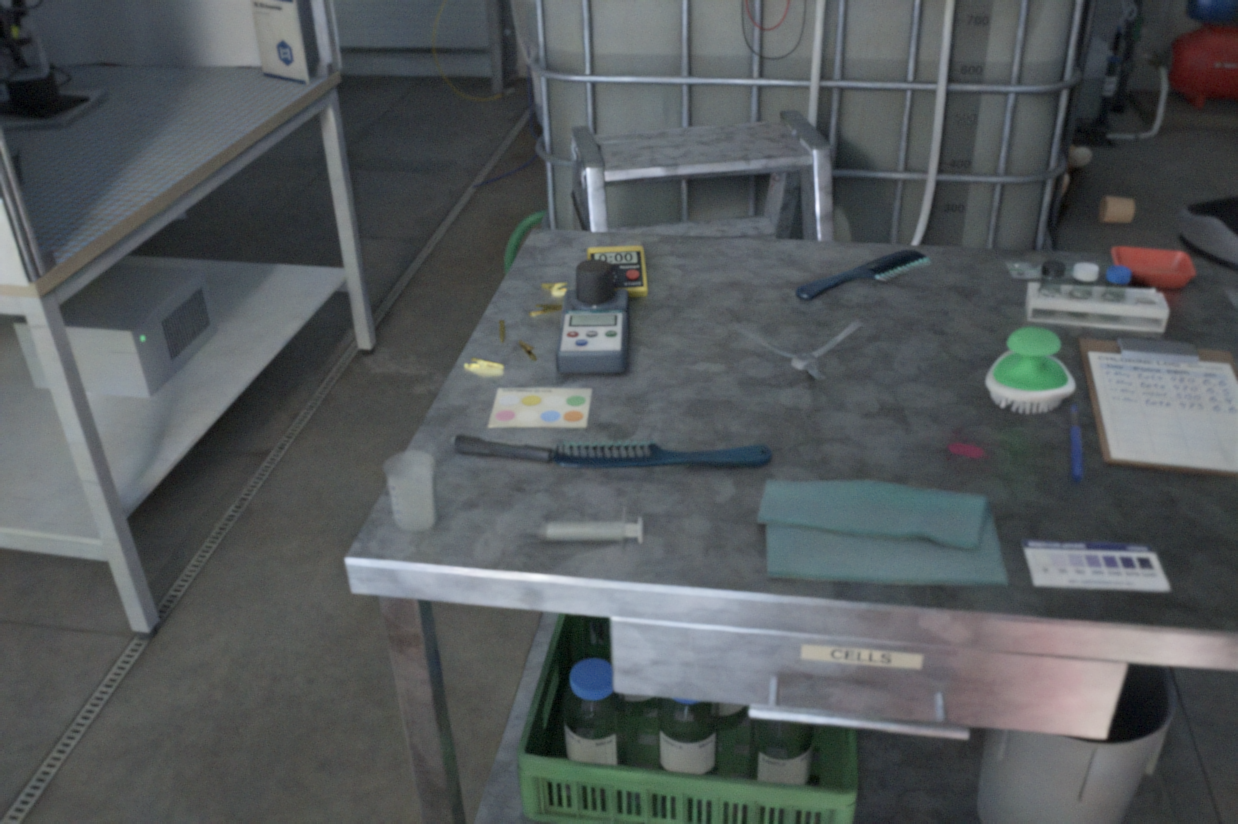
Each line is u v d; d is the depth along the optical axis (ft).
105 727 6.185
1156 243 11.193
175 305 7.908
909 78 7.692
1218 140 13.717
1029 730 3.191
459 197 12.700
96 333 7.493
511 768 4.859
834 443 3.673
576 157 6.645
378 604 6.997
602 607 3.184
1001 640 3.018
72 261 5.723
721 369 4.093
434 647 3.571
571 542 3.281
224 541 7.564
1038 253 4.859
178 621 6.905
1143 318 4.310
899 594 3.052
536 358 4.182
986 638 3.023
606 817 4.532
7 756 6.017
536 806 4.540
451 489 3.517
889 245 4.965
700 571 3.157
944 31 7.397
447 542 3.296
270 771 5.906
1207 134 13.909
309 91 8.071
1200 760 5.795
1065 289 4.345
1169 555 3.151
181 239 11.938
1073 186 11.725
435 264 11.202
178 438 7.261
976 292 4.559
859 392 3.934
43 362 5.763
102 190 6.497
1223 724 5.978
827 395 3.923
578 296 4.316
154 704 6.325
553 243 5.077
